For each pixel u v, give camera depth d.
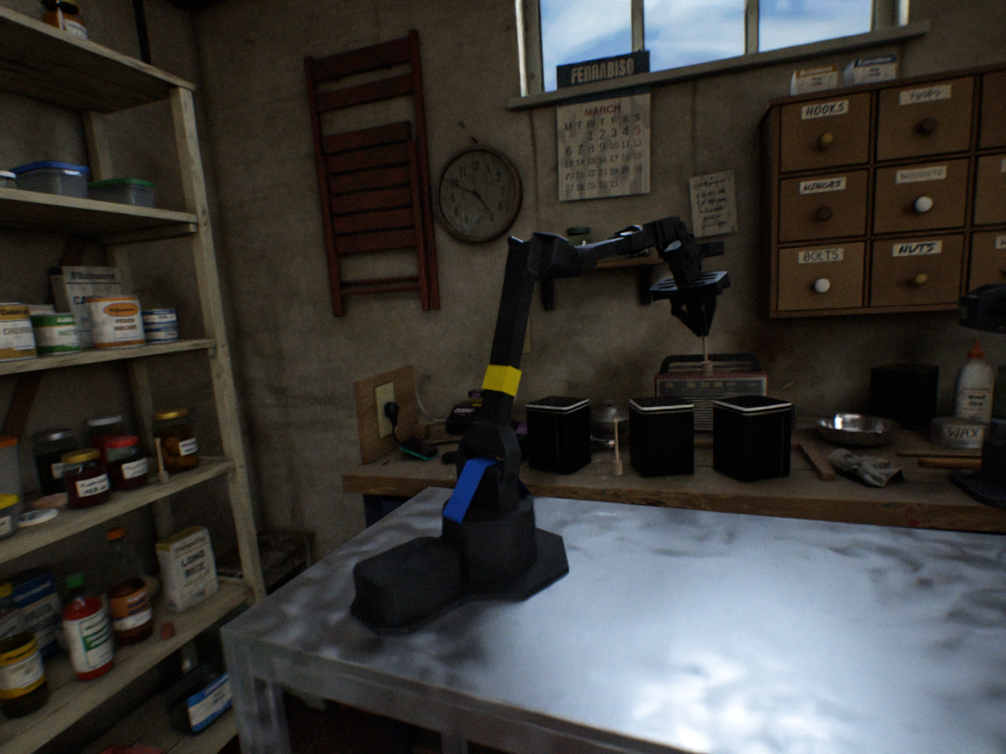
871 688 0.460
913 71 1.190
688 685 0.481
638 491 0.951
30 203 1.019
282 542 1.851
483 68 1.494
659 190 1.403
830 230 1.142
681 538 0.763
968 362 1.157
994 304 0.591
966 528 0.798
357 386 1.183
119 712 1.511
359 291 1.697
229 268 1.895
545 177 1.491
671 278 1.033
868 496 0.849
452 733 0.510
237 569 1.676
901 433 1.161
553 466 1.066
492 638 0.569
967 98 1.029
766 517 0.810
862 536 0.729
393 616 0.588
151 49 1.629
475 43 1.489
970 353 1.147
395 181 1.601
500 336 0.726
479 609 0.624
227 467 1.440
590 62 1.391
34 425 1.323
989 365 1.238
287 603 0.664
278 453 1.969
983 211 1.051
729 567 0.676
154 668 1.615
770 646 0.524
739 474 0.950
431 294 1.640
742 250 1.365
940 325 1.256
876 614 0.560
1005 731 0.405
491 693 0.489
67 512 1.140
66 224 1.259
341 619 0.622
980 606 0.558
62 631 1.240
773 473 0.949
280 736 0.653
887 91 1.068
